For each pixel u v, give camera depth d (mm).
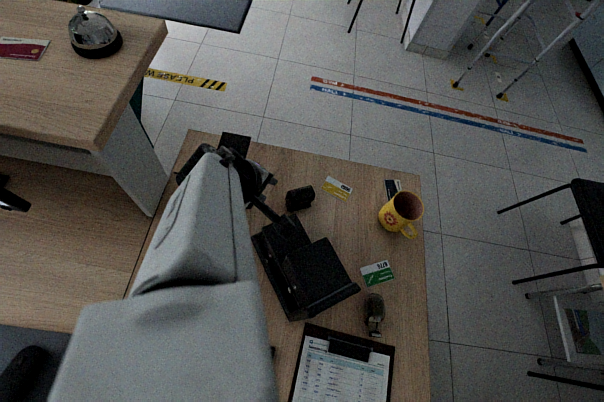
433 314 1439
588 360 1276
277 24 2293
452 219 1698
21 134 420
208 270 123
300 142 1801
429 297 1475
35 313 600
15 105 419
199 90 1886
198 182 200
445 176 1832
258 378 90
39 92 435
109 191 742
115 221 710
